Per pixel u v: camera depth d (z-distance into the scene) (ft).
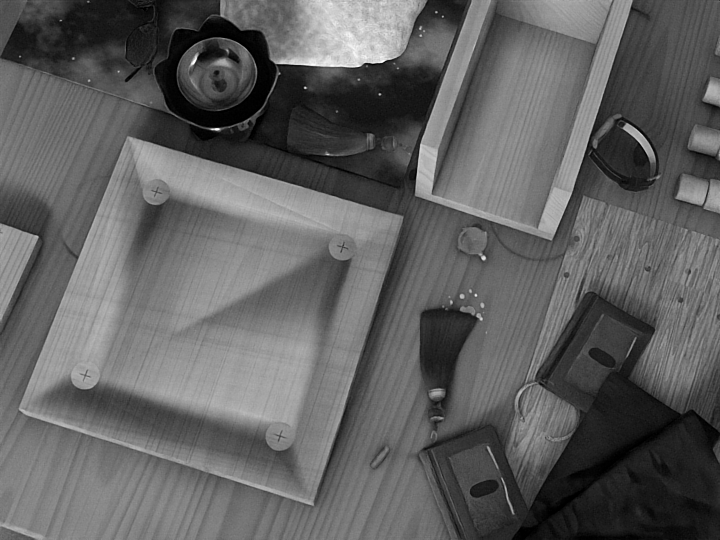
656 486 3.954
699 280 4.227
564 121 4.351
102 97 4.435
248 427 3.981
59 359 4.047
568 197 3.910
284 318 4.095
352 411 4.086
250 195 4.230
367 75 4.454
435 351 4.134
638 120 4.418
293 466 3.943
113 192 4.230
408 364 4.136
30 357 4.137
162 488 4.004
